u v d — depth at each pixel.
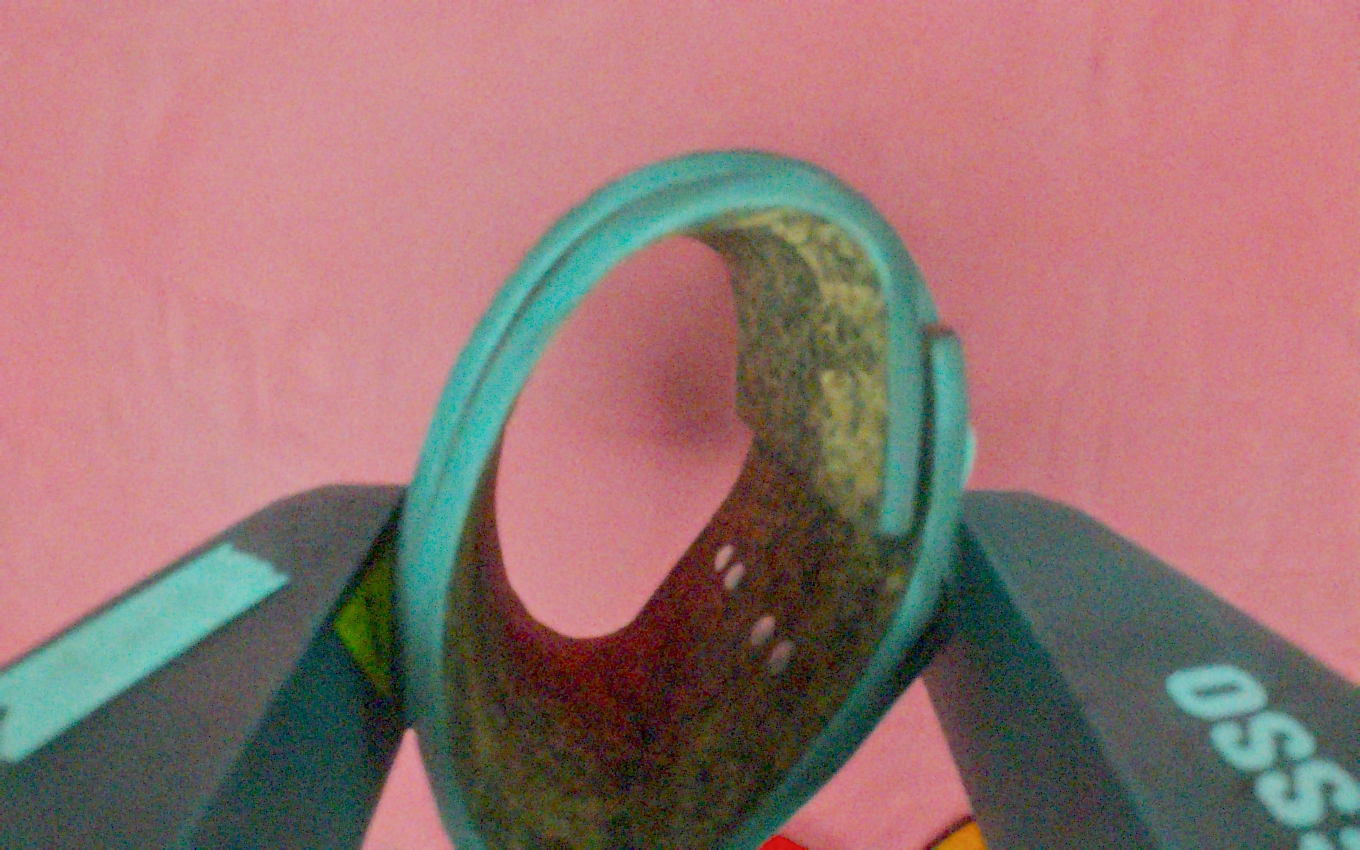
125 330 0.193
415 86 0.177
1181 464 0.205
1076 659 0.064
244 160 0.181
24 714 0.051
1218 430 0.202
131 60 0.173
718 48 0.175
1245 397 0.199
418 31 0.173
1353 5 0.168
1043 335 0.195
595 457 0.203
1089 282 0.191
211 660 0.061
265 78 0.175
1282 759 0.052
